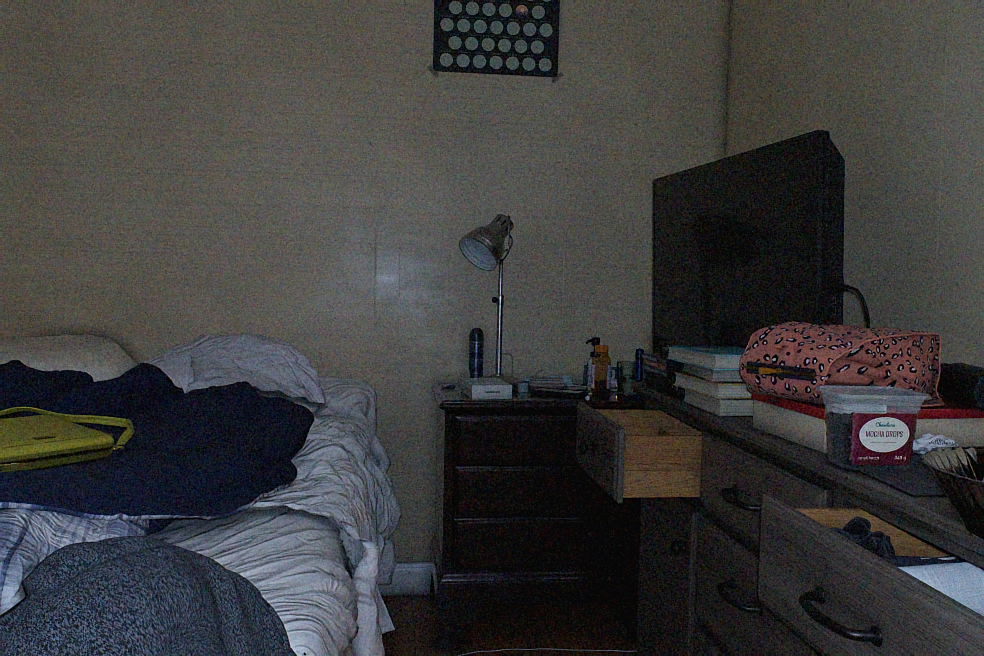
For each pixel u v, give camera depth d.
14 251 2.788
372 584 1.574
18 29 2.751
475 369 2.916
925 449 1.385
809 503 1.368
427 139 2.925
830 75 2.328
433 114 2.923
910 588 0.926
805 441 1.443
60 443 1.351
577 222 3.002
